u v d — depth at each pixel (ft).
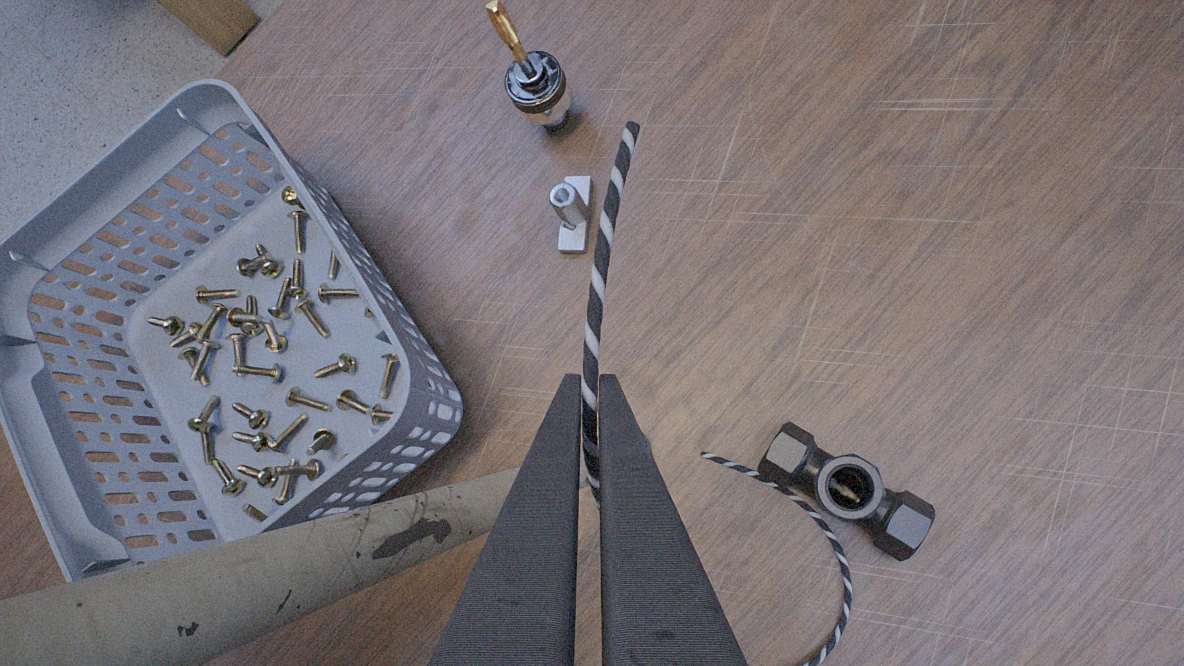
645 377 1.352
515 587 0.309
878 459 1.223
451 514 0.681
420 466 1.422
